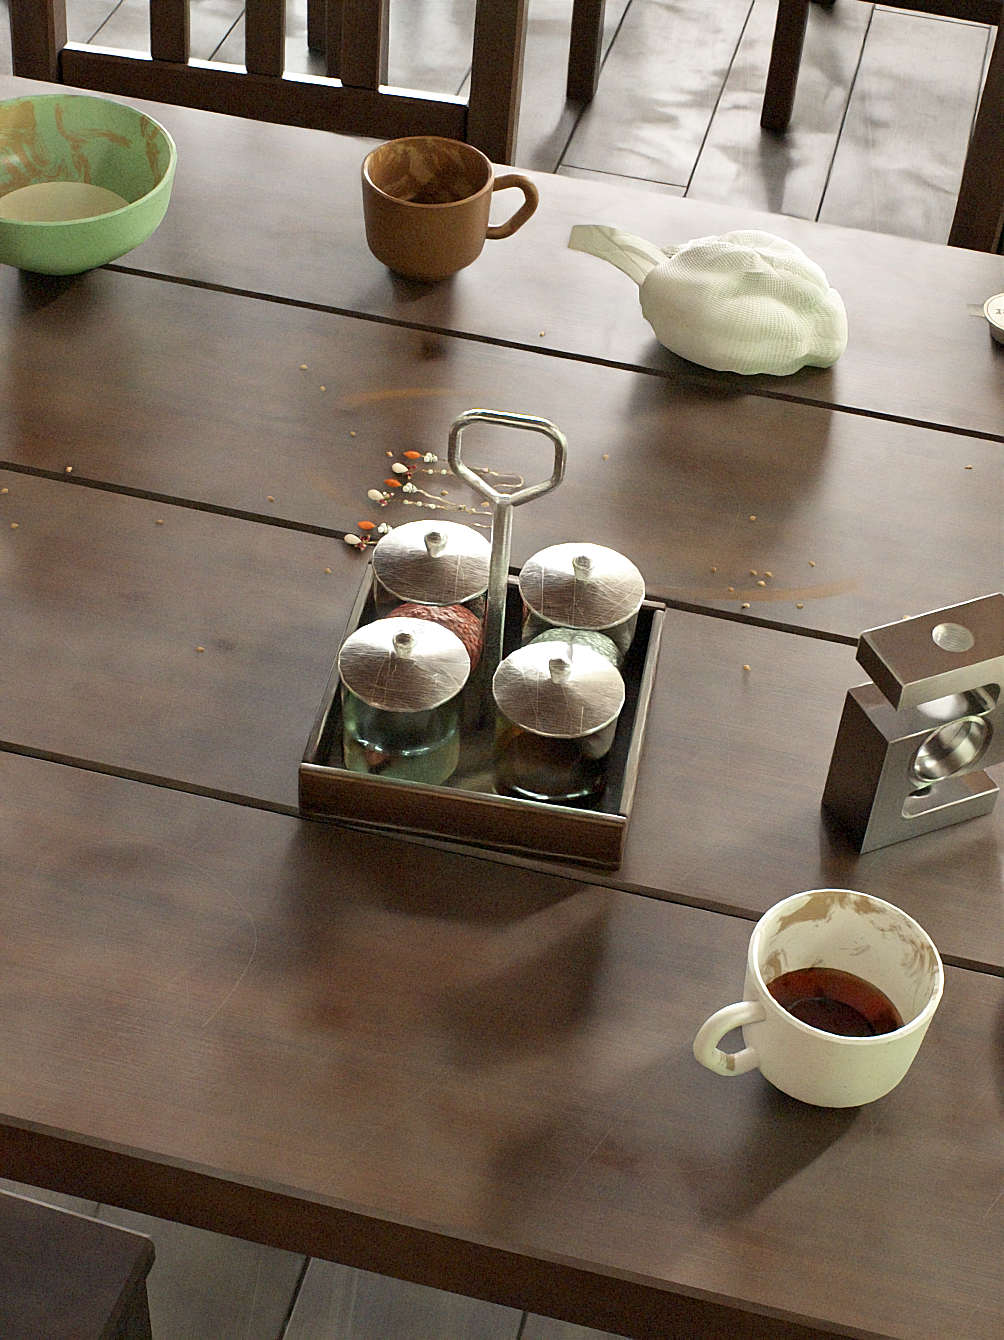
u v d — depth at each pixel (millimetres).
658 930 1007
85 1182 1008
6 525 1183
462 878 1023
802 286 1297
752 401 1299
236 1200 912
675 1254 887
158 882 1011
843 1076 905
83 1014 956
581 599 1051
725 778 1078
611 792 1059
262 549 1181
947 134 2980
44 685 1098
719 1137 928
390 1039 955
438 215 1316
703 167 2885
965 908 1026
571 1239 889
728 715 1109
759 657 1141
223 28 3080
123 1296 1180
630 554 1194
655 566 1188
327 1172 905
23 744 1068
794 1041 899
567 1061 952
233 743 1077
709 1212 902
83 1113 919
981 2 2771
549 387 1298
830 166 2910
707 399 1298
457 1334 1664
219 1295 1677
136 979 971
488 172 1346
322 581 1165
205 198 1423
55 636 1124
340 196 1434
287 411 1268
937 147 2954
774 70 2903
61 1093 926
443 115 1780
